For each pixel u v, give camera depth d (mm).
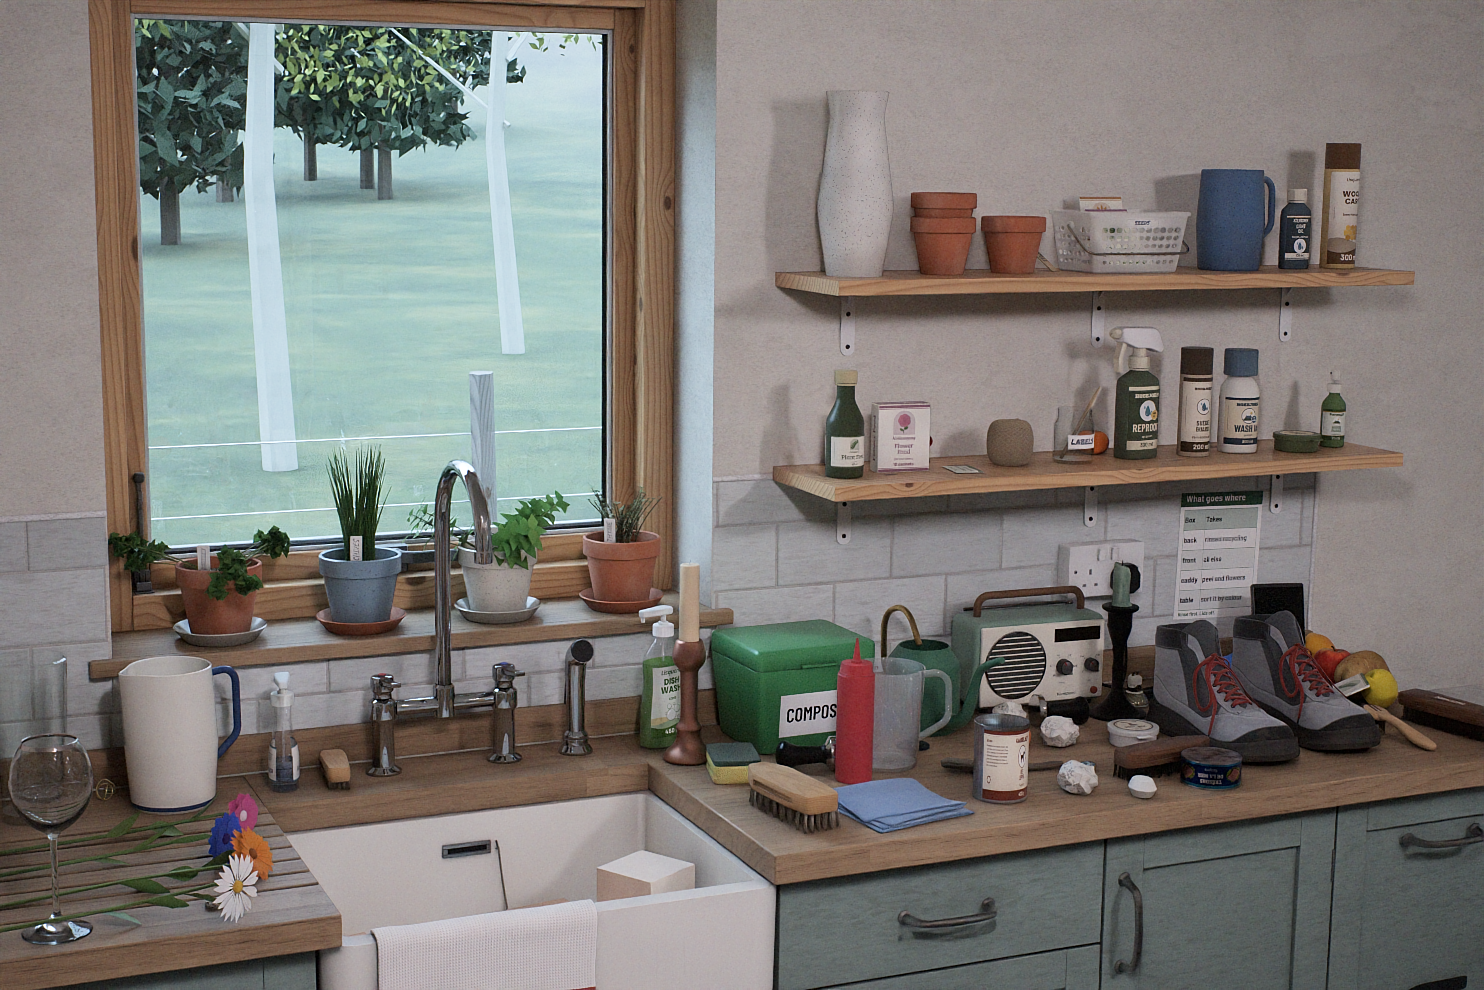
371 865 2954
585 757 3136
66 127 2819
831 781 3032
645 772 3112
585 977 2627
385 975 2520
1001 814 2891
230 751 3017
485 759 3120
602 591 3273
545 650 3207
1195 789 3015
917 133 3327
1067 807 2925
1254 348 3649
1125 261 3348
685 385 3354
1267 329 3654
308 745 3062
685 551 3392
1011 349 3455
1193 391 3442
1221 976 3091
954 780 3044
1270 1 3554
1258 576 3727
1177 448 3479
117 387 3052
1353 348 3735
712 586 3303
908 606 3451
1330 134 3645
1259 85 3571
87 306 2864
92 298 2865
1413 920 3225
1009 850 2856
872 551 3408
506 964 2587
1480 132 3775
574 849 3075
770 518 3325
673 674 3182
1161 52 3484
